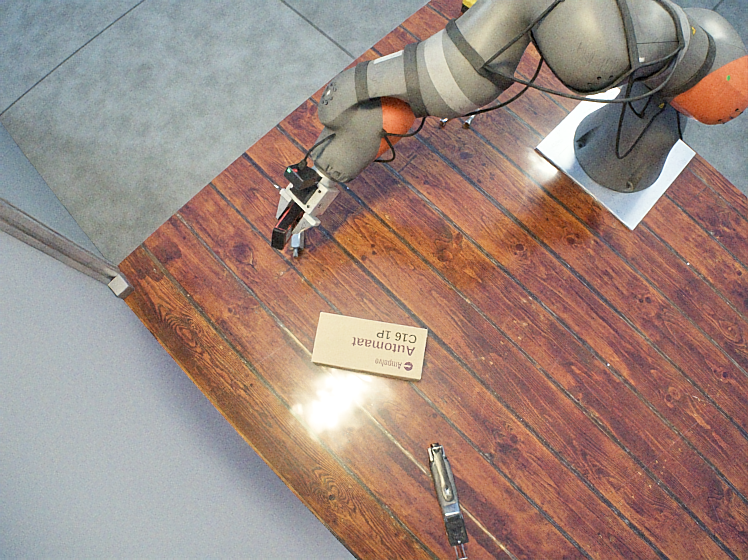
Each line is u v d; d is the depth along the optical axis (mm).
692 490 1031
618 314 1135
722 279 1154
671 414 1075
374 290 1156
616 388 1092
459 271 1165
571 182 1221
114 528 420
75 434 494
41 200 1726
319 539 917
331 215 1204
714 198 1209
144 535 451
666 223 1192
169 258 1181
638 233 1186
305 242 1187
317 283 1161
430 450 1034
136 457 574
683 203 1206
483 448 1064
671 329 1124
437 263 1171
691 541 1002
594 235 1185
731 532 1004
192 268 1174
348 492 1044
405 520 1028
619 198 1199
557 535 1014
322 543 911
